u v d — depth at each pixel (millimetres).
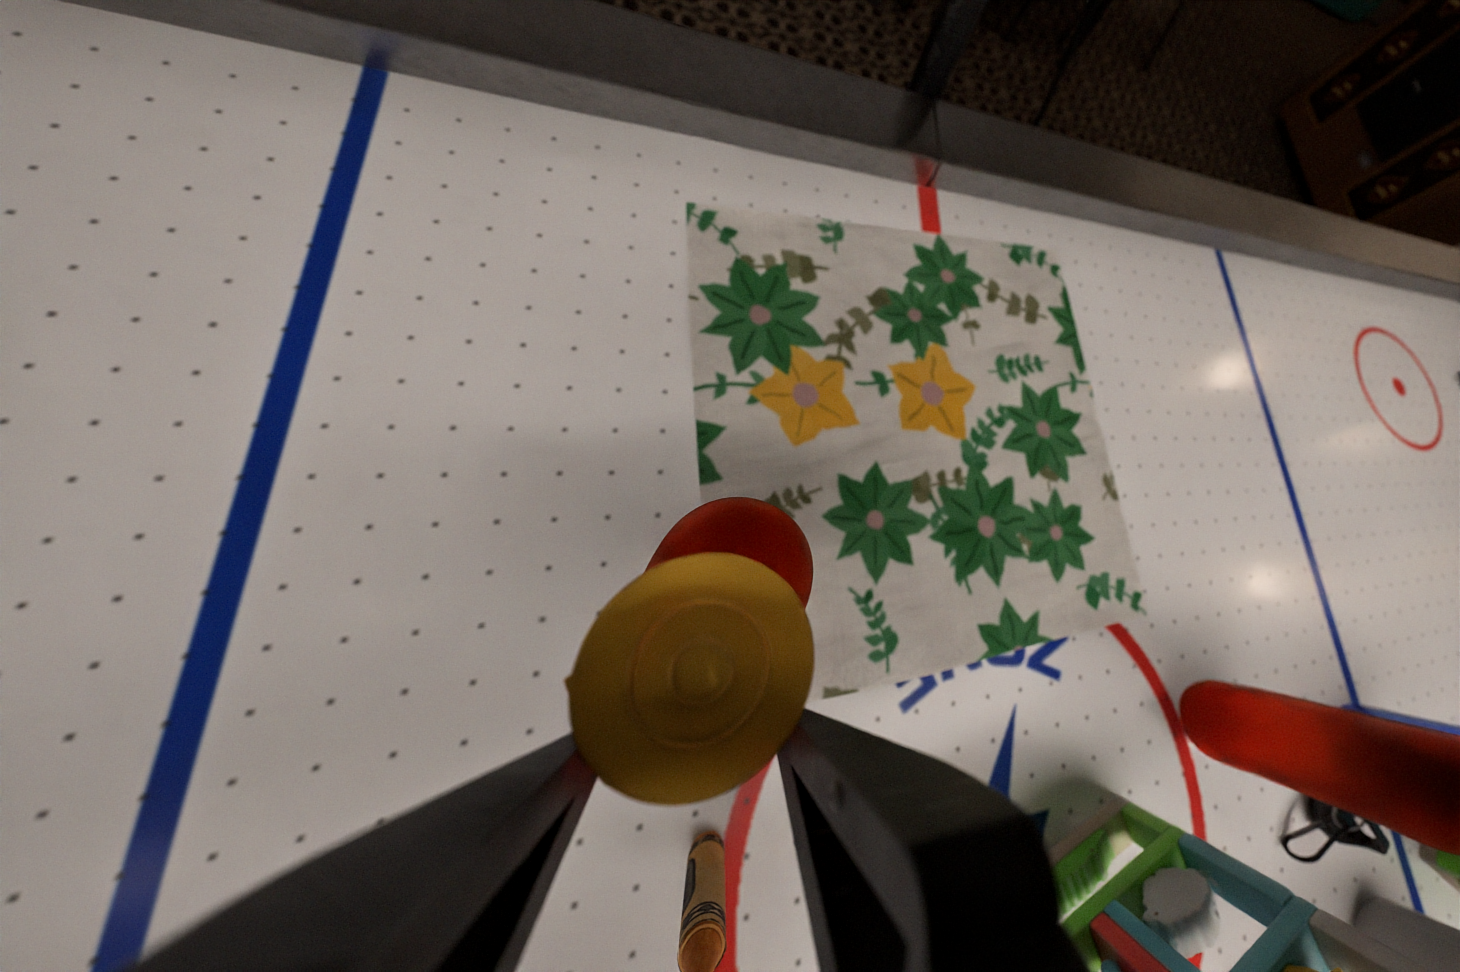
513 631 232
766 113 337
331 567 216
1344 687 412
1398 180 1912
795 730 105
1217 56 2377
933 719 288
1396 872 374
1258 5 2745
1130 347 441
